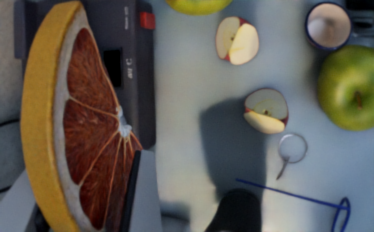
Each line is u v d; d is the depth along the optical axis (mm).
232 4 353
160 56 388
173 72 388
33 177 64
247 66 363
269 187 348
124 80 331
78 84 75
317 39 331
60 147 66
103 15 322
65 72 68
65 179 67
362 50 255
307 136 360
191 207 418
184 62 381
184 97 390
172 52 383
